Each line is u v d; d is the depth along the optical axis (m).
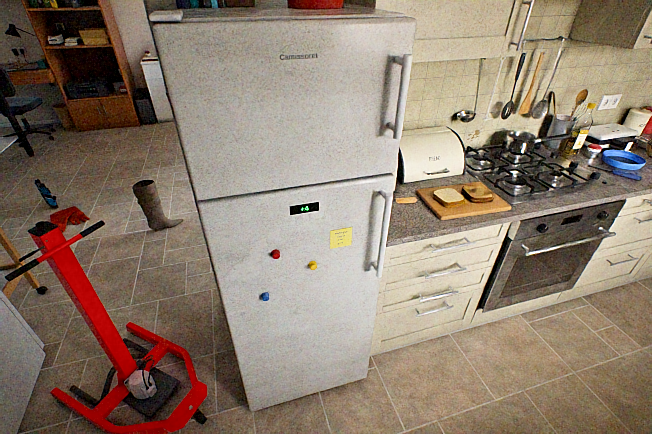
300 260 1.125
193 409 1.536
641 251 1.962
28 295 2.201
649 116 1.991
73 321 2.037
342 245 1.140
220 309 2.115
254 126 0.830
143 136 4.399
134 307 2.125
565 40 1.645
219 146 0.833
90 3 4.194
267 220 0.997
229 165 0.868
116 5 4.282
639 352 1.884
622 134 1.868
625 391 1.706
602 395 1.689
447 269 1.522
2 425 1.454
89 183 3.395
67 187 3.331
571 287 1.871
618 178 1.631
